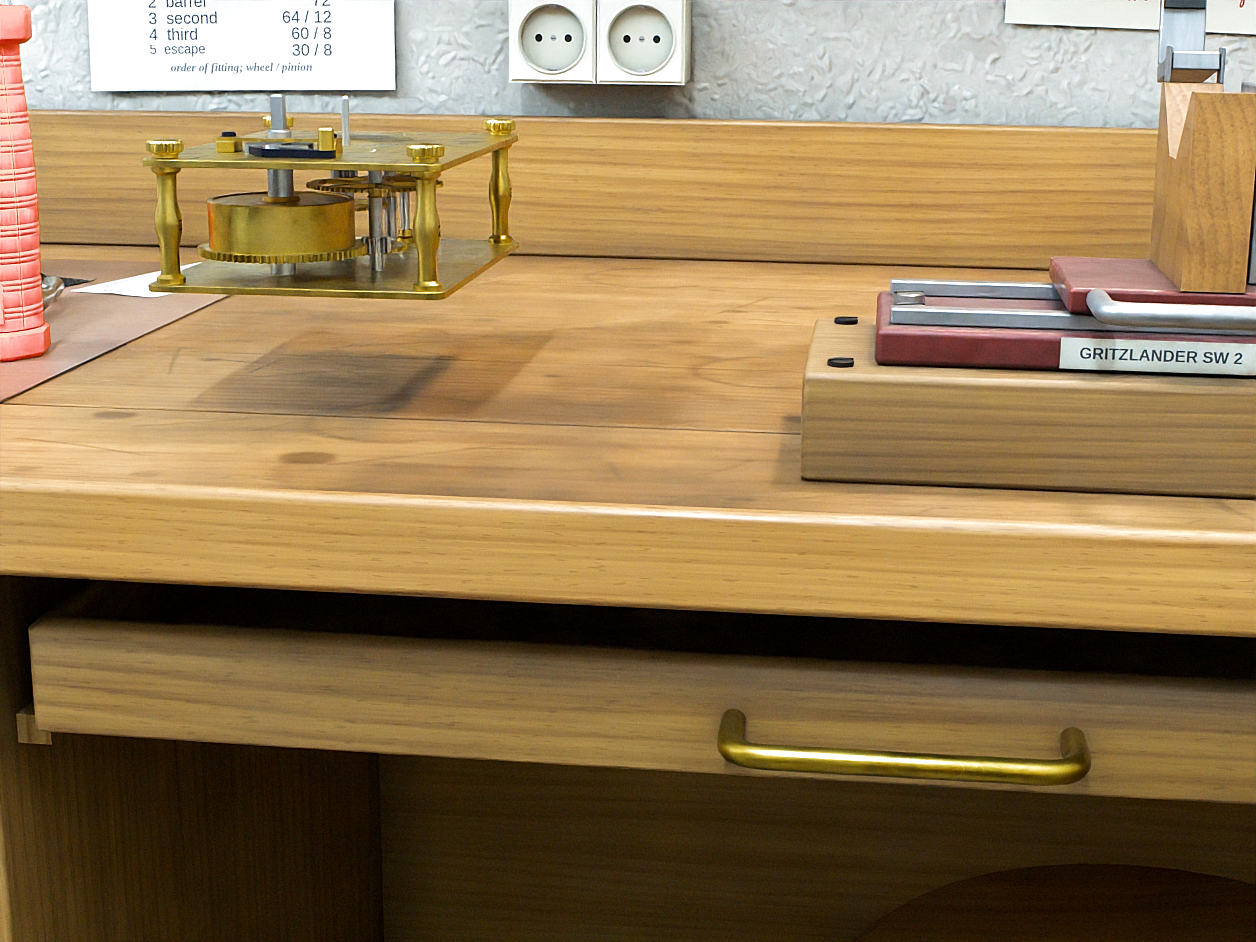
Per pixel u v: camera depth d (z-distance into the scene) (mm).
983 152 1186
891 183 1198
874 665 676
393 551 656
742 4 1209
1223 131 647
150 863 897
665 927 1324
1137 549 622
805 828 1292
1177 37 751
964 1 1191
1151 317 632
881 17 1200
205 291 742
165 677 710
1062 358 669
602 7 1180
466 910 1341
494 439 738
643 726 690
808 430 673
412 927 1350
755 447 729
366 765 1288
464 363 886
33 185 873
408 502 652
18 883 754
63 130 1261
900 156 1194
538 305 1049
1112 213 1185
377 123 1232
